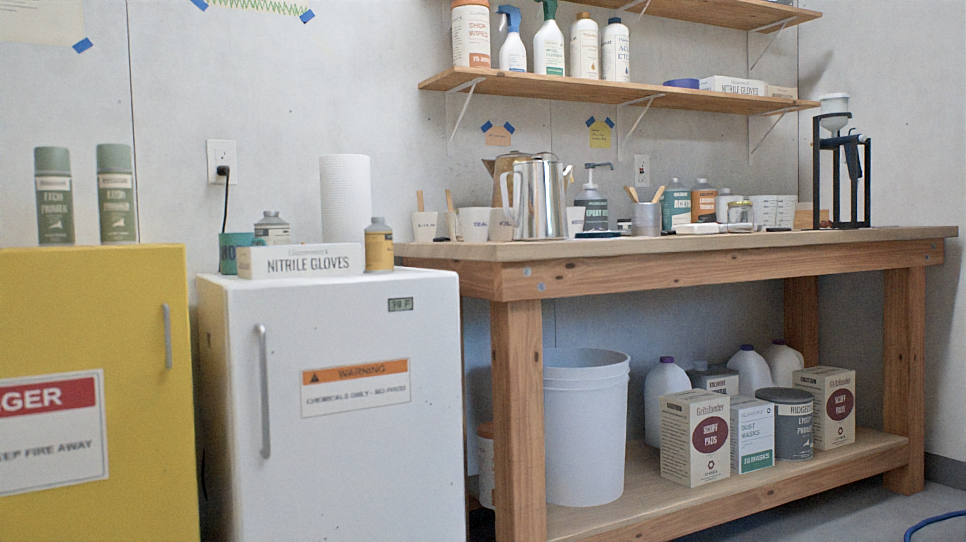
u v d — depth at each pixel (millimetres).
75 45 1611
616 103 2351
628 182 2416
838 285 2710
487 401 2174
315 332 1358
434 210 2064
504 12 1994
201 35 1741
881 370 2576
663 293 2511
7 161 1557
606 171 2368
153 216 1703
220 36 1763
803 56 2794
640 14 2257
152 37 1688
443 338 1492
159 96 1700
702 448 1932
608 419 1804
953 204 2330
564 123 2278
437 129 2060
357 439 1407
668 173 2503
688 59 2531
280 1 1829
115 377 1255
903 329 2302
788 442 2101
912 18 2417
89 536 1244
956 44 2298
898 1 2456
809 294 2643
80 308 1225
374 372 1419
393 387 1441
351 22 1924
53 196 1386
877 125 2544
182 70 1723
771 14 2462
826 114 2000
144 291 1273
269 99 1826
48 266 1200
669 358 2251
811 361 2662
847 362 2693
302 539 1360
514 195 1604
